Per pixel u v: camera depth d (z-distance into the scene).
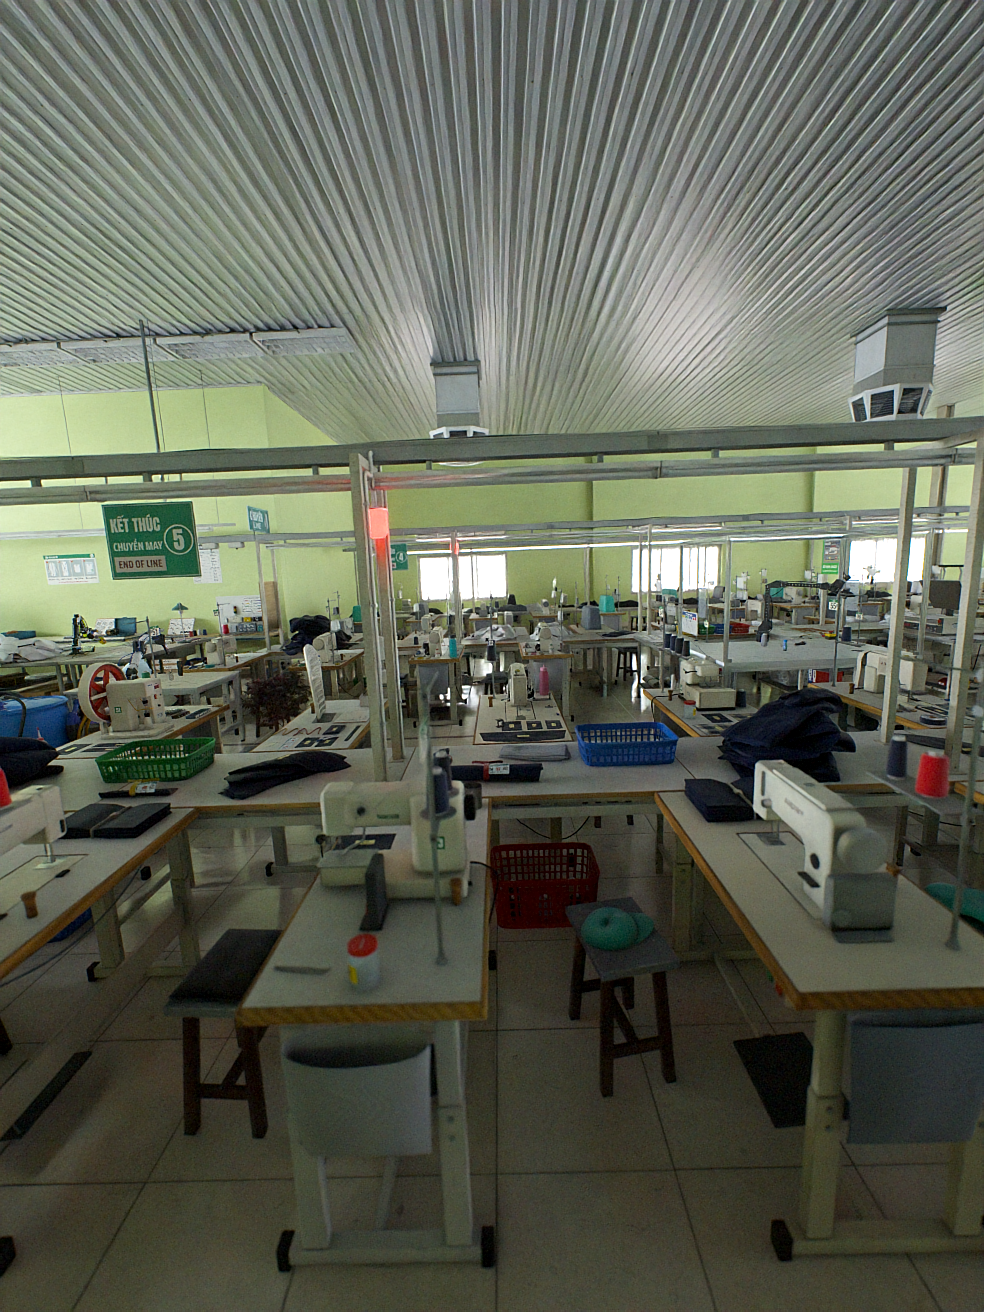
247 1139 1.709
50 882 1.792
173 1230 1.478
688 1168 1.580
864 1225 1.375
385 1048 1.238
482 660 10.442
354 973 1.260
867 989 1.218
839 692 3.847
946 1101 1.225
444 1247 1.365
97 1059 2.018
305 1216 1.353
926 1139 1.260
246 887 3.102
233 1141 1.705
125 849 1.993
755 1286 1.317
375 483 2.381
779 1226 1.377
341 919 1.539
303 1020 1.228
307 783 2.556
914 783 1.466
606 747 2.595
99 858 1.935
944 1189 1.501
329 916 1.555
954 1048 1.203
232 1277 1.373
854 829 1.396
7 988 2.394
